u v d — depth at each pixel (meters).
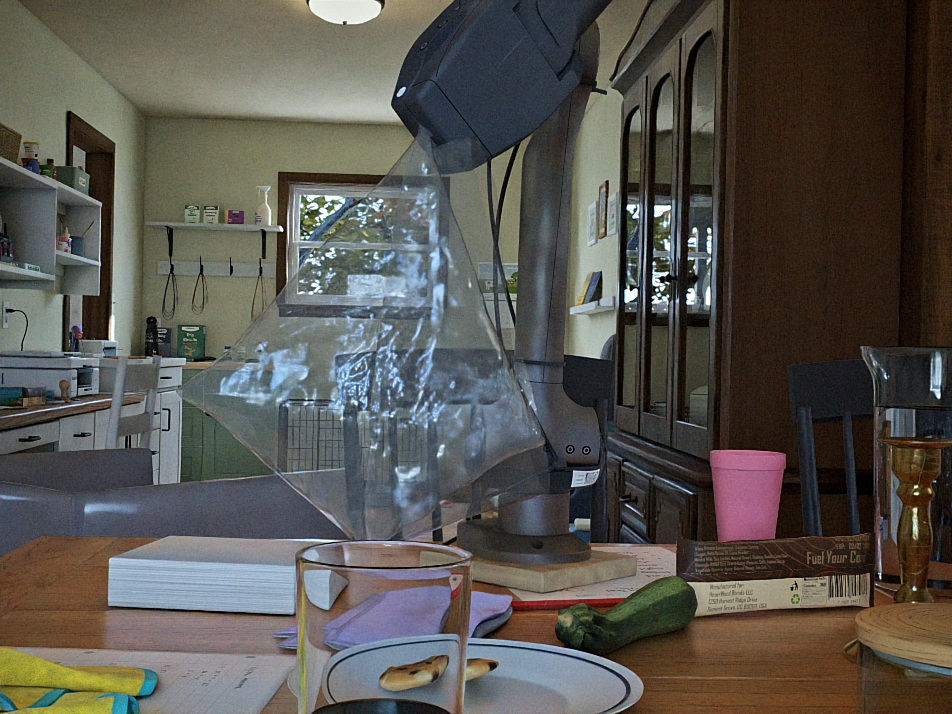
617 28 5.801
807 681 0.808
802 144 2.791
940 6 2.687
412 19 5.723
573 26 0.851
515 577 1.095
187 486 2.202
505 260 8.468
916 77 2.741
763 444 2.786
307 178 8.373
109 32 6.103
